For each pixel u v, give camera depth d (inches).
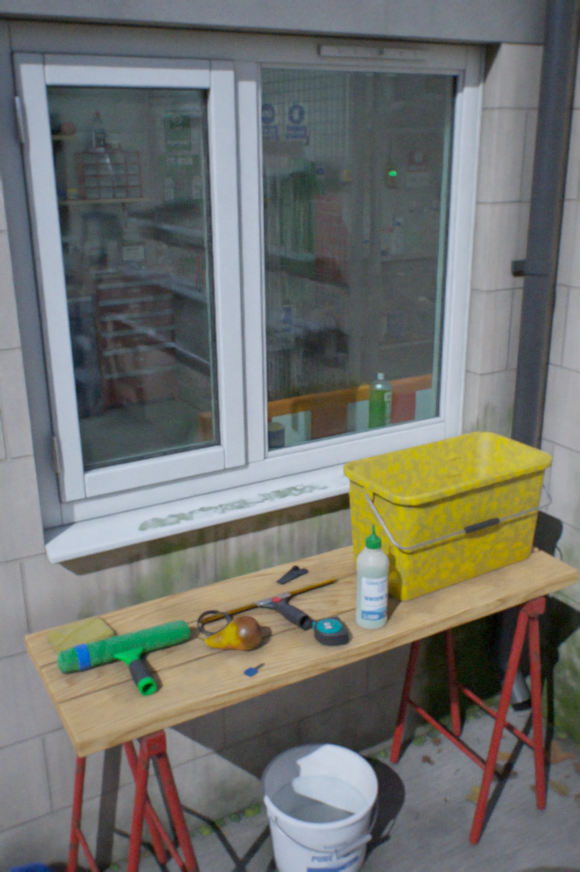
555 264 91.42
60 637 70.46
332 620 70.62
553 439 96.32
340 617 73.67
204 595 77.45
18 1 58.77
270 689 66.04
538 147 83.08
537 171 83.72
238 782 90.18
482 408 92.18
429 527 74.13
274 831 81.99
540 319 88.12
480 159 84.97
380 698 97.38
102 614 74.51
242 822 90.03
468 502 75.72
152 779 84.33
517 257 88.43
